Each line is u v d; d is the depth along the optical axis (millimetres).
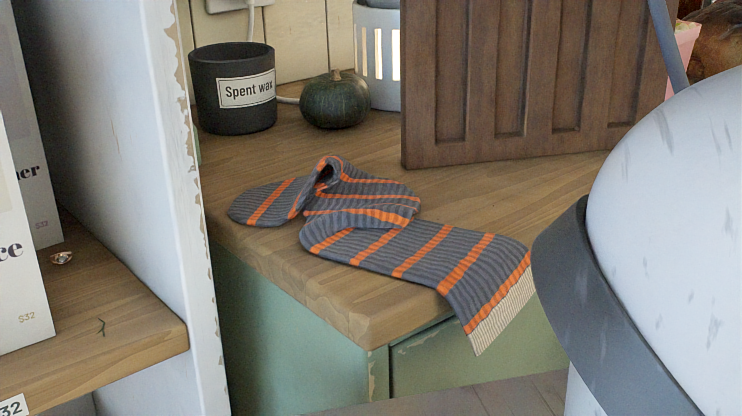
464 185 612
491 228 540
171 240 506
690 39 748
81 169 635
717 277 142
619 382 160
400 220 523
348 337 458
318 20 906
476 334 479
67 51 570
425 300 462
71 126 621
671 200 154
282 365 577
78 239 652
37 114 702
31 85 688
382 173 640
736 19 760
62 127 644
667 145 164
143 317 537
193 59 717
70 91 594
